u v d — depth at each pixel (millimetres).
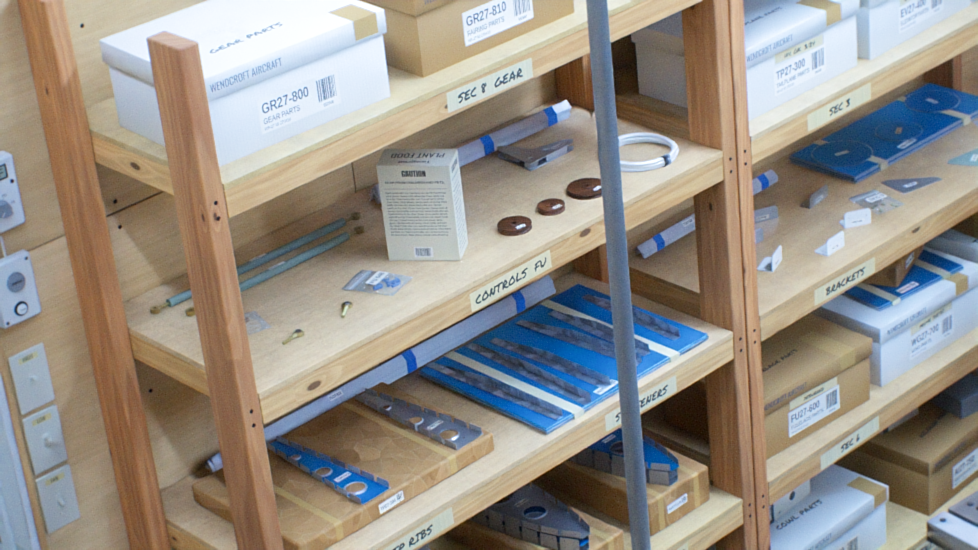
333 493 4114
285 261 4122
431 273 4057
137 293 4095
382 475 4152
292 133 3700
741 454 4713
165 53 3465
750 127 4480
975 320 5286
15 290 3877
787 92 4567
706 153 4393
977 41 4894
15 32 3768
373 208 4321
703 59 4339
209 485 4180
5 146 3816
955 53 4849
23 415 3995
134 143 3742
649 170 4350
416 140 4470
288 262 4122
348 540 4046
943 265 5235
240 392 3708
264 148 3671
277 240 4238
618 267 2529
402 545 4078
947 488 5402
